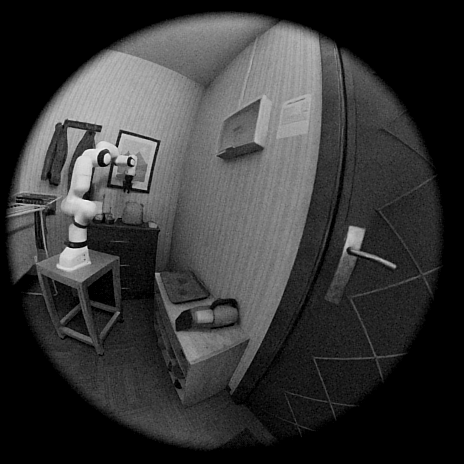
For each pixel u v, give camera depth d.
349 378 0.236
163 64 0.985
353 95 0.279
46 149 0.679
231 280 0.707
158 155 1.375
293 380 0.380
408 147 0.182
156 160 1.379
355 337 0.268
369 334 0.240
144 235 1.175
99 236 0.947
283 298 0.449
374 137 0.256
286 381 0.400
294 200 0.462
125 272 1.137
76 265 0.575
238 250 0.683
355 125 0.300
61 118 0.669
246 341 0.547
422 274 0.162
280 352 0.463
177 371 0.547
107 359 0.591
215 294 0.817
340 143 0.323
